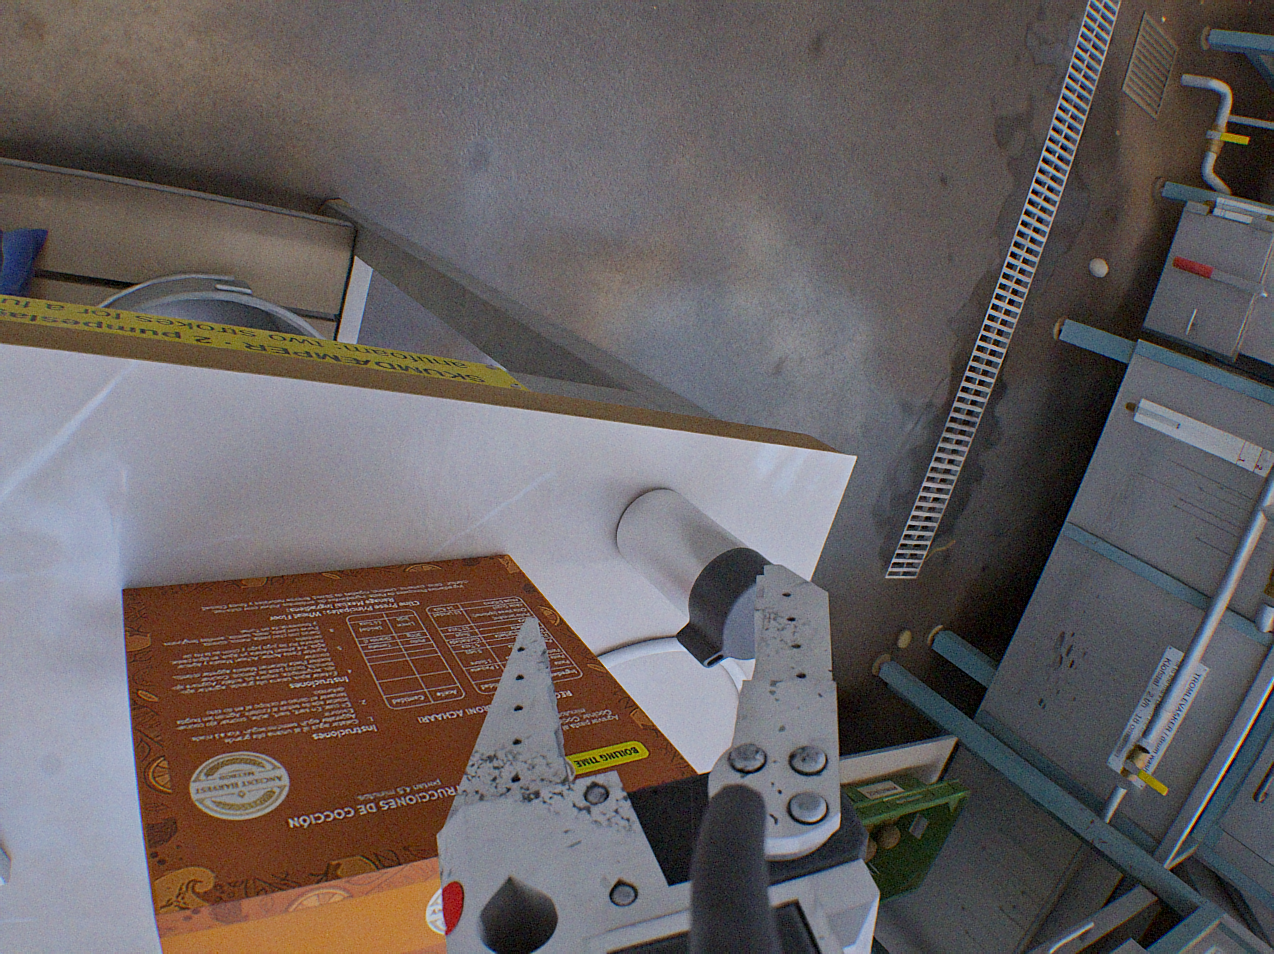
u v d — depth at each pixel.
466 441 0.287
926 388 1.797
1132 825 1.653
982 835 1.973
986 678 2.026
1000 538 2.192
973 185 1.635
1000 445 2.025
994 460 2.036
